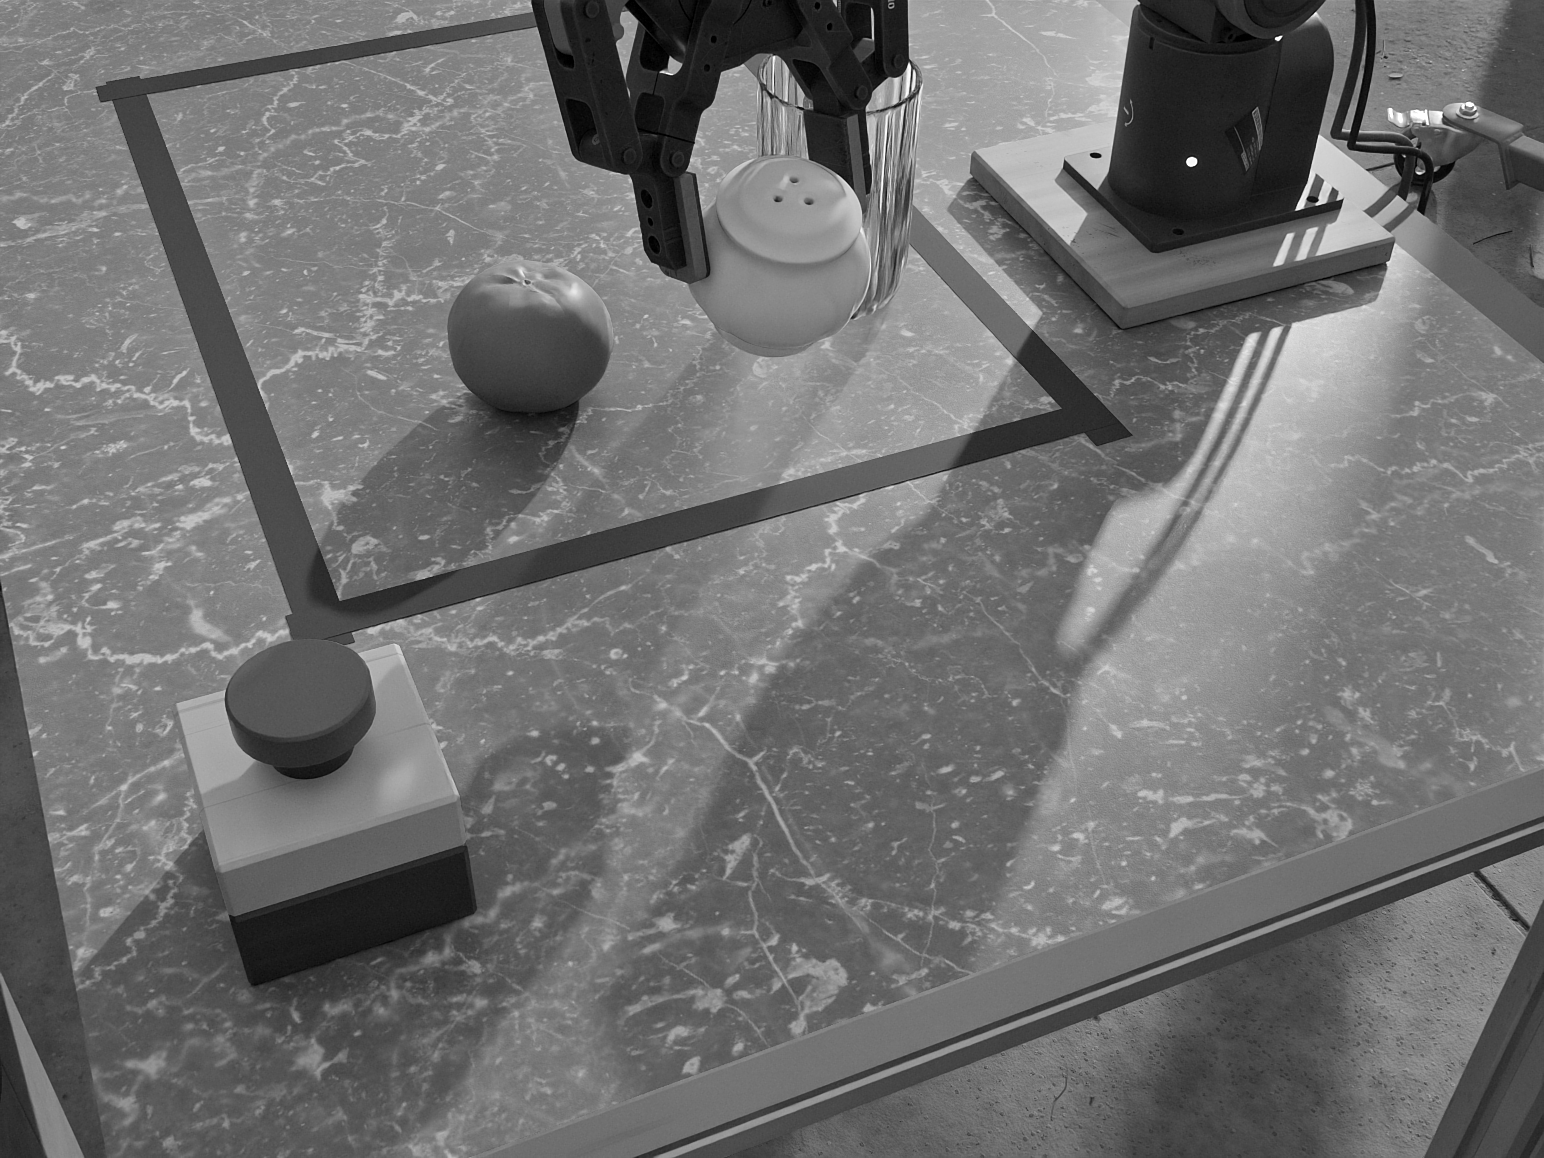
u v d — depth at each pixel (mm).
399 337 775
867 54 650
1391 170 2606
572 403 743
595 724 615
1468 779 602
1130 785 598
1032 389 754
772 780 598
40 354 763
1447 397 753
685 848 577
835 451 723
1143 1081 1523
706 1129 539
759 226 618
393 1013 531
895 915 559
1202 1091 1517
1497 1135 864
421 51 963
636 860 573
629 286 805
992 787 597
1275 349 777
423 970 542
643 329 782
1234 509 700
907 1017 544
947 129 909
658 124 620
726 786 596
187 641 641
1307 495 707
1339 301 803
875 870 571
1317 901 633
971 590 665
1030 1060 1537
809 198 626
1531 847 666
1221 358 771
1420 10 2973
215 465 712
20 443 720
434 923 551
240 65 948
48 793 590
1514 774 604
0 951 1604
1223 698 627
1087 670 636
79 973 540
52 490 700
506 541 682
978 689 629
